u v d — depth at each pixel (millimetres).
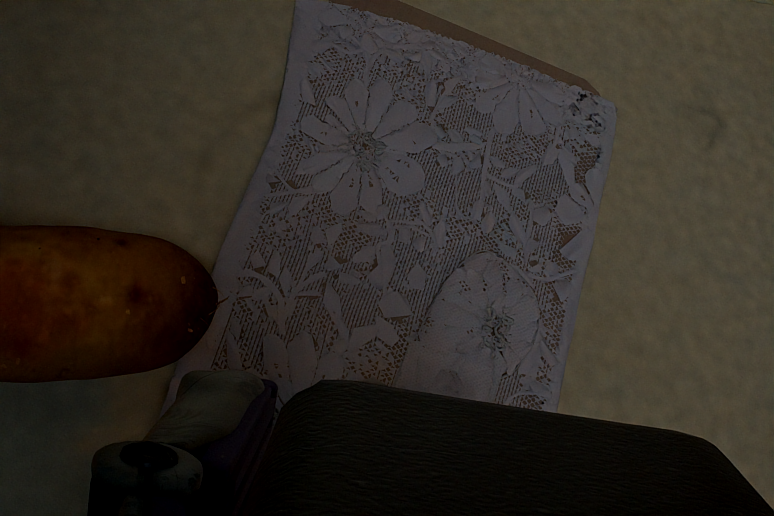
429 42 292
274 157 255
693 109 329
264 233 245
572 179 291
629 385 272
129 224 234
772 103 346
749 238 314
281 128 260
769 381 293
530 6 319
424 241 262
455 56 294
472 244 269
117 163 239
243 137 257
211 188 247
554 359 263
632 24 334
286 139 259
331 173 259
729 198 318
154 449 107
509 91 297
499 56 301
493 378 253
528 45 311
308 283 244
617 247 291
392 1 294
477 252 268
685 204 309
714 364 287
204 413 123
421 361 246
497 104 292
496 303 262
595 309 278
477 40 301
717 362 288
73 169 233
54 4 250
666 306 289
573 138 298
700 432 275
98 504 101
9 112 232
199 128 252
